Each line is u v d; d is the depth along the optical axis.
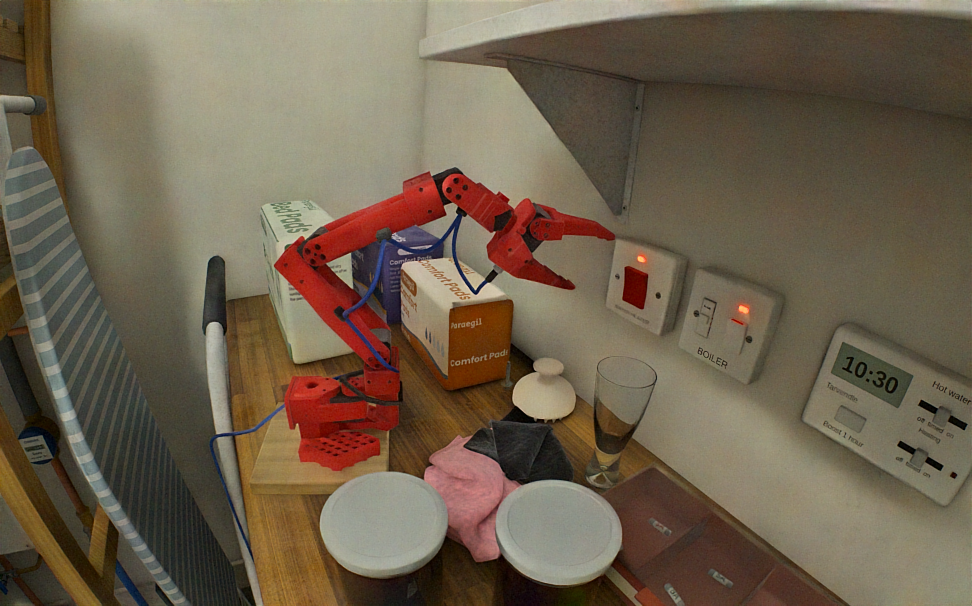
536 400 0.560
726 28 0.178
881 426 0.269
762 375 0.386
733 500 0.428
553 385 0.576
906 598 0.265
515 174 0.678
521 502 0.298
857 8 0.110
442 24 0.793
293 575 0.341
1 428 0.338
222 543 1.052
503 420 0.565
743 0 0.145
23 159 0.391
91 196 0.642
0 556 0.656
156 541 0.579
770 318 0.351
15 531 0.627
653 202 0.467
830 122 0.291
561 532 0.275
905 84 0.180
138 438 0.656
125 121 0.631
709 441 0.449
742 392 0.408
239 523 0.535
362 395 0.448
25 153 0.396
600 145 0.453
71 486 0.731
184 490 0.837
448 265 0.718
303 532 0.385
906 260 0.261
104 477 0.475
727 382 0.422
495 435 0.507
